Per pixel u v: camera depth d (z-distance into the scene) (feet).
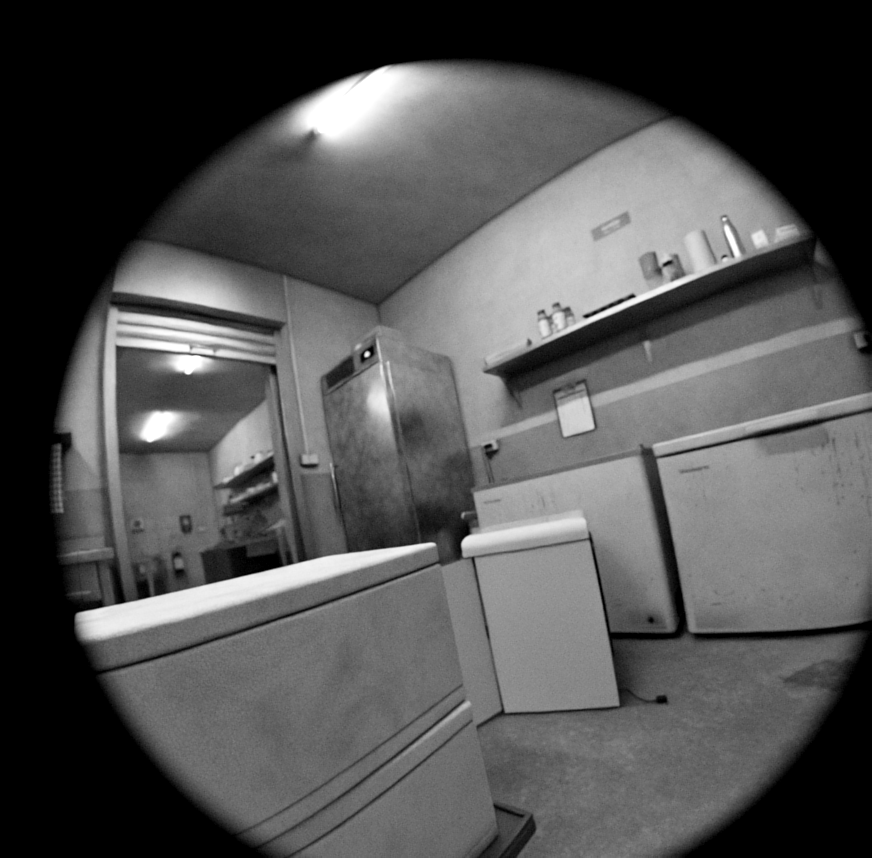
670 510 4.923
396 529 7.768
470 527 8.418
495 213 8.361
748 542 4.354
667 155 6.050
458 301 9.397
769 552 4.211
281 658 1.278
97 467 5.387
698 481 4.674
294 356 8.770
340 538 8.937
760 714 2.996
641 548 5.188
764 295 5.494
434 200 7.615
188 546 20.738
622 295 6.949
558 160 7.001
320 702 1.353
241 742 1.101
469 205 7.958
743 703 3.246
